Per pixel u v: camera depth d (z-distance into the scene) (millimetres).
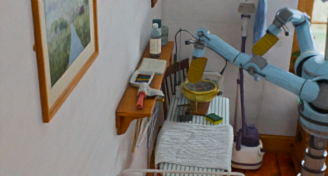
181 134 2697
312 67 2573
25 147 1188
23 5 1118
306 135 3555
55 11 1320
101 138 2011
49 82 1311
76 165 1658
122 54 2341
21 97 1142
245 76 3938
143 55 2960
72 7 1470
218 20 3775
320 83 2506
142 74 2638
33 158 1247
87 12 1642
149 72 2645
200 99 2905
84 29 1619
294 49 3890
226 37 3823
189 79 2853
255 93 3988
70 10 1452
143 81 2548
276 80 2525
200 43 2734
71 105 1551
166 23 3839
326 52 2578
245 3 3320
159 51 2903
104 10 1912
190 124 2805
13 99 1097
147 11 3068
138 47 2808
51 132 1374
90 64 1687
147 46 3118
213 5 3732
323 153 2810
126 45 2429
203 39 2717
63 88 1437
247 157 3807
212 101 3108
